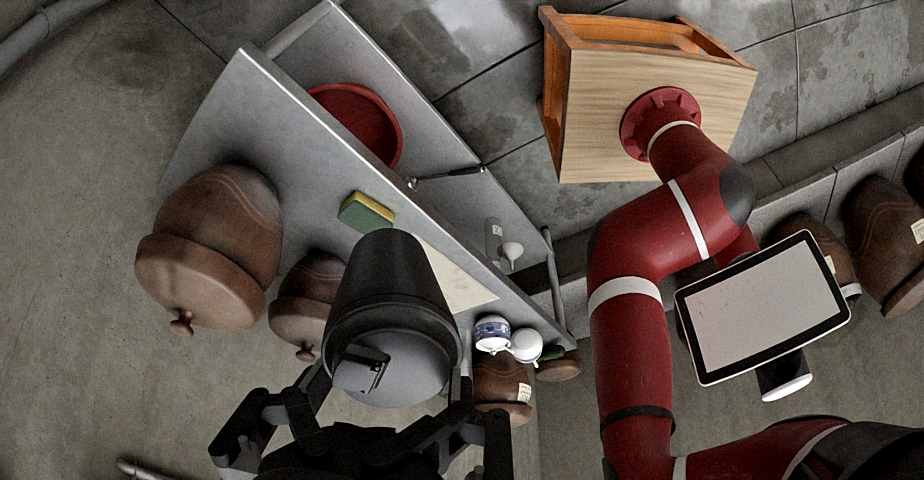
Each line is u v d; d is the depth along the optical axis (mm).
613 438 295
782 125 1039
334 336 186
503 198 1218
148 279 381
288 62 791
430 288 218
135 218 563
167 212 407
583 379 1866
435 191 1191
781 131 1063
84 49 433
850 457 62
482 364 1104
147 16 621
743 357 379
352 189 619
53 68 350
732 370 383
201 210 419
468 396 188
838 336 1064
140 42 605
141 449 411
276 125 499
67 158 412
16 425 178
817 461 97
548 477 1653
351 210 617
